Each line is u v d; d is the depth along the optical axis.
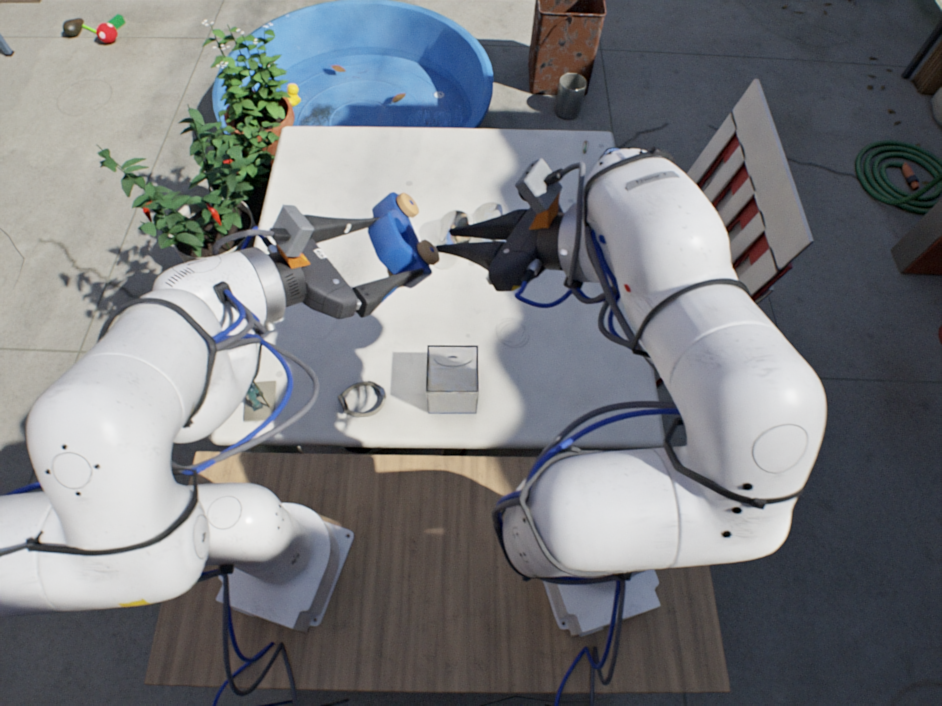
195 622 0.761
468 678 0.735
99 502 0.330
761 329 0.353
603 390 0.931
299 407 0.909
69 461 0.321
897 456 1.619
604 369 0.949
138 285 1.861
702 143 2.216
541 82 2.282
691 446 0.369
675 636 0.762
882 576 1.462
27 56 2.425
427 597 0.781
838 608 1.425
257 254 0.564
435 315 0.994
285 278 0.579
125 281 1.868
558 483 0.380
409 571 0.797
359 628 0.761
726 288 0.391
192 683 0.726
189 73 2.373
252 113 1.363
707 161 1.006
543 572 0.422
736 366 0.332
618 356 0.961
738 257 0.892
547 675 0.738
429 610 0.773
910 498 1.561
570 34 2.103
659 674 0.740
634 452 0.397
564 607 0.712
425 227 1.087
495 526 0.574
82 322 1.791
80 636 1.369
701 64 2.452
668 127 2.255
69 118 2.237
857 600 1.434
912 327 1.829
